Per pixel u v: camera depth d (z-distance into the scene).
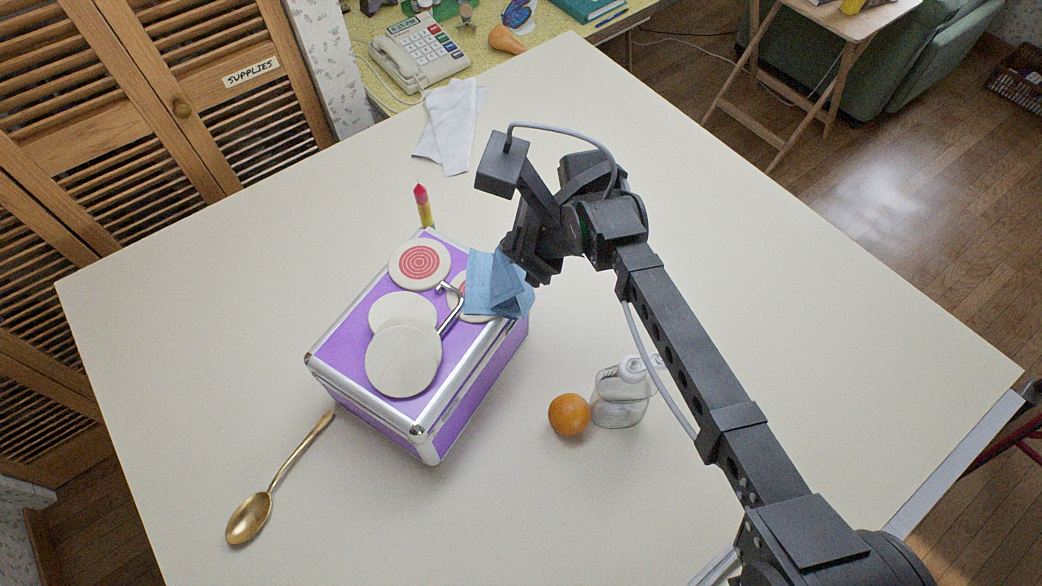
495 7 1.740
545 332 1.043
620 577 0.829
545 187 0.666
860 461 0.913
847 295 1.078
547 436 0.940
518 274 0.854
